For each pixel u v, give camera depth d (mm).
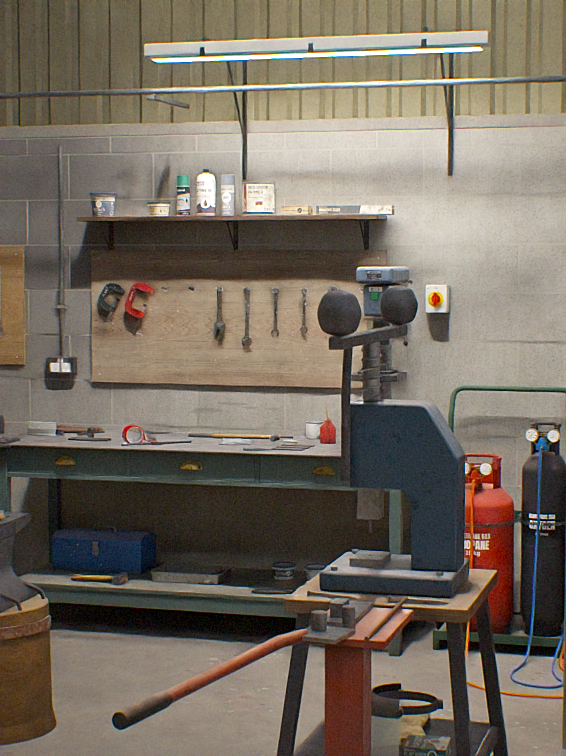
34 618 5706
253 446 7201
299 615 4642
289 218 7366
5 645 5627
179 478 7111
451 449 4677
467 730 4490
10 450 7330
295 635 3459
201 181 7526
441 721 5087
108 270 7826
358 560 4780
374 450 4737
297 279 7565
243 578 7451
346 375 4479
